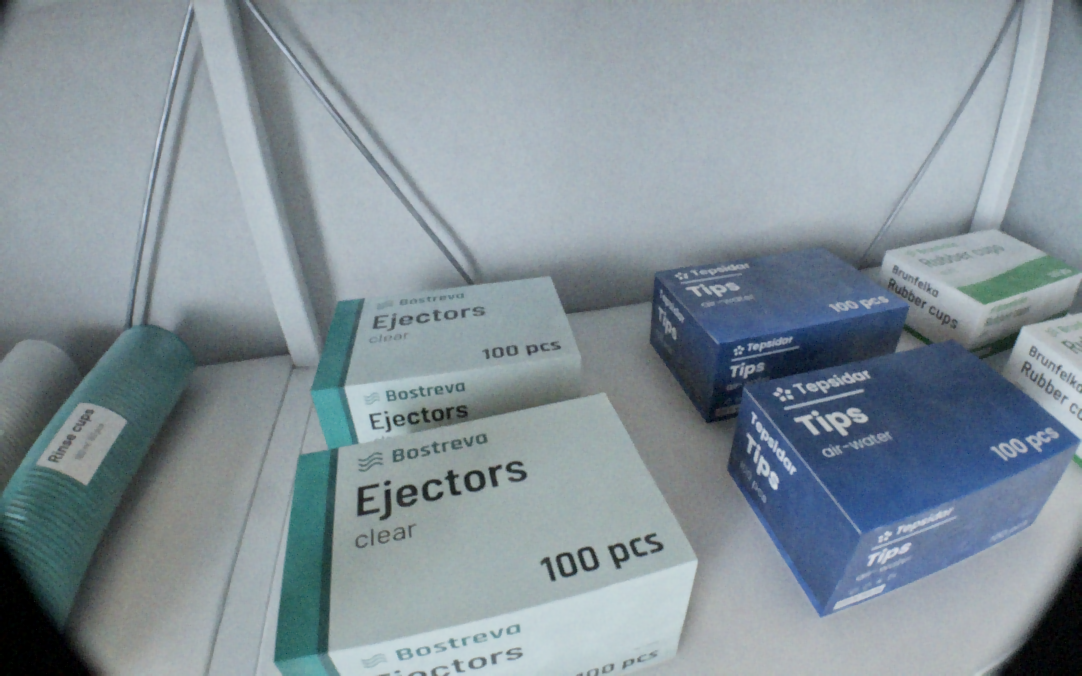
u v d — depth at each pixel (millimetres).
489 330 363
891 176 562
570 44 432
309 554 215
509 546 217
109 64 363
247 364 478
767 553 294
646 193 509
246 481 354
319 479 252
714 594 274
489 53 423
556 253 518
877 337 394
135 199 412
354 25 393
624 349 478
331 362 338
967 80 526
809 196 550
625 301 562
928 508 228
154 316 461
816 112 507
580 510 232
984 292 414
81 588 270
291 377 461
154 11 355
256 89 397
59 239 410
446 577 205
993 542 274
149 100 382
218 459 373
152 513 327
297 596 197
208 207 429
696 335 388
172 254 440
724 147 504
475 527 226
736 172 519
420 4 396
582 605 201
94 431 309
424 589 201
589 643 217
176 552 301
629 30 437
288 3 375
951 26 493
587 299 551
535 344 346
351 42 398
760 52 468
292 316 451
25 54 341
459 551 216
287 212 446
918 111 531
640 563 208
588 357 469
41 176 384
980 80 510
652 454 367
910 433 271
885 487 242
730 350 361
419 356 340
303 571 207
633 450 262
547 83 443
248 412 419
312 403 431
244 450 381
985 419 275
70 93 364
